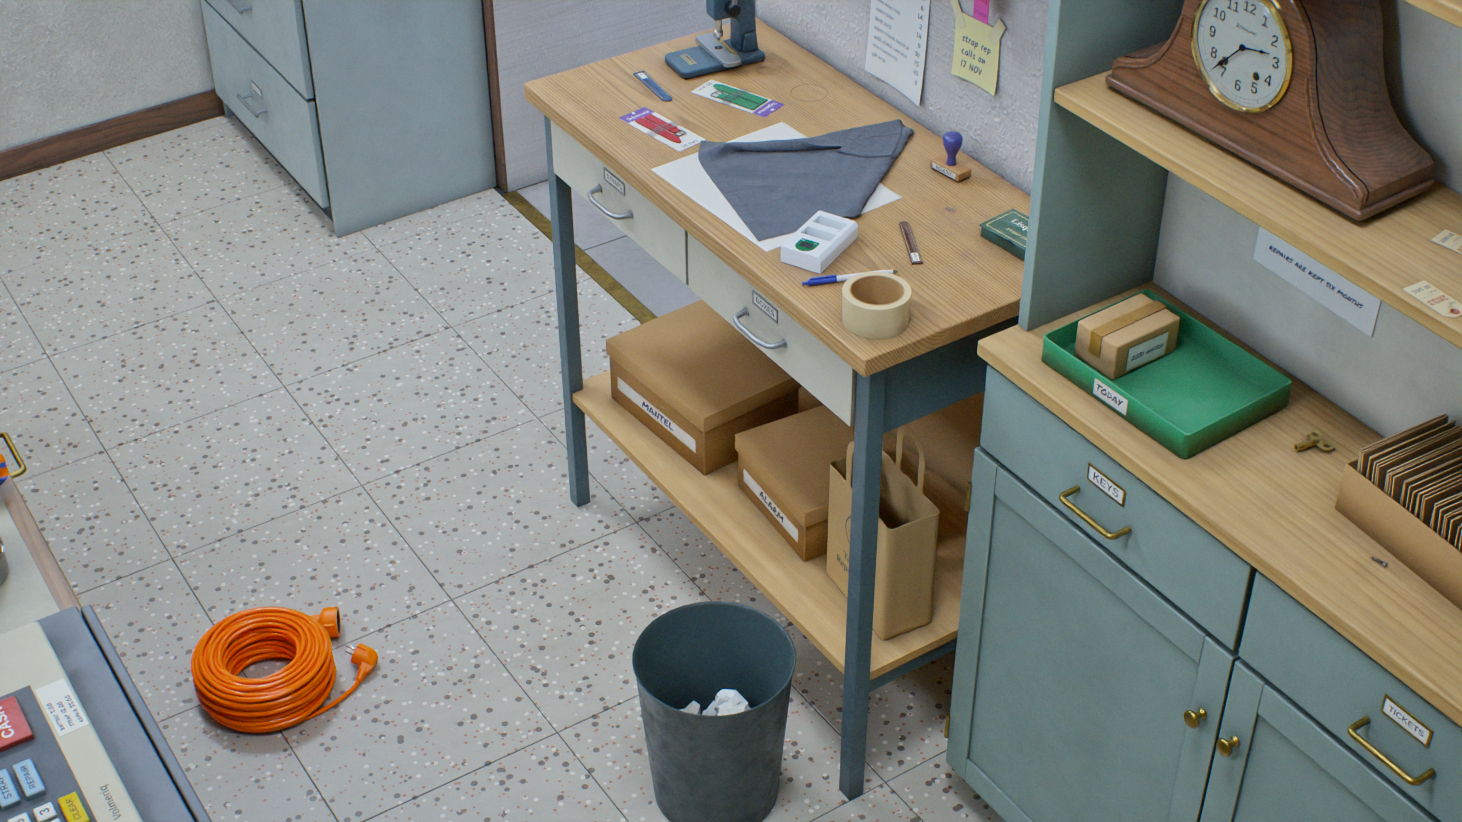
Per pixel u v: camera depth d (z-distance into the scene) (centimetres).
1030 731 284.8
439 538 366.0
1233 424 242.1
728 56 323.9
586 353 415.1
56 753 177.8
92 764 176.9
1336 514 230.9
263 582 355.9
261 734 324.8
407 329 422.6
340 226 452.1
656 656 306.3
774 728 295.8
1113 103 236.8
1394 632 214.2
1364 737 220.4
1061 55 237.8
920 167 298.4
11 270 443.0
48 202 468.0
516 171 468.3
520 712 329.3
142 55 482.3
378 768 318.7
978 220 285.6
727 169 297.3
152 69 485.9
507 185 469.0
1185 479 236.4
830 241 275.7
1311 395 250.4
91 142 485.5
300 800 312.9
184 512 372.2
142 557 361.4
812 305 267.4
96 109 482.6
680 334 349.6
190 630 345.4
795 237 276.6
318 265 443.9
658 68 325.6
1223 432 241.6
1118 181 256.8
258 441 390.3
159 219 461.0
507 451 387.6
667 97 316.6
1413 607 217.5
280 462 384.8
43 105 473.7
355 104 437.6
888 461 305.0
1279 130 218.0
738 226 284.2
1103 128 234.6
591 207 464.3
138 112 489.0
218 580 356.3
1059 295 262.0
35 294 434.7
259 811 310.9
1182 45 226.1
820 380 273.1
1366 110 217.2
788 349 278.1
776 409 341.0
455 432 392.7
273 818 309.7
